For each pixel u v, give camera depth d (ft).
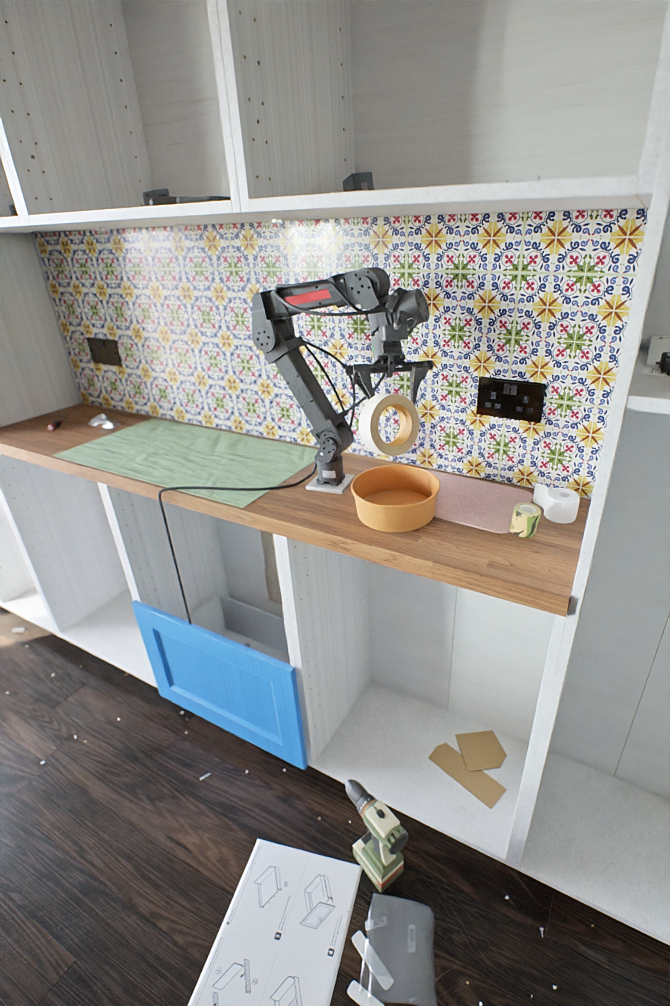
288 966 3.634
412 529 3.285
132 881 4.143
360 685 5.396
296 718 4.388
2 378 5.253
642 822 4.185
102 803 4.735
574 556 2.993
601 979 3.529
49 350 5.620
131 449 4.656
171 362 5.056
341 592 4.516
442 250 3.388
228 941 3.773
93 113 3.638
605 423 3.367
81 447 4.728
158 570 5.100
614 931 3.780
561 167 2.835
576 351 3.264
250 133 2.502
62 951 3.721
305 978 3.572
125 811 4.665
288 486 3.876
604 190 1.878
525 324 3.341
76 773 5.009
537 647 4.346
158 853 4.336
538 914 3.891
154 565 5.040
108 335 5.331
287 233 3.867
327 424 3.603
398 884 4.098
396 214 3.227
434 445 4.053
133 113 3.900
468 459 3.964
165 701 5.798
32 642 6.686
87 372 5.771
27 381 5.480
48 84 3.341
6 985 3.524
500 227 3.164
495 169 2.991
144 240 4.556
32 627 6.950
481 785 4.500
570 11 2.535
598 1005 3.403
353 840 4.412
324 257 3.809
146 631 5.036
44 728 5.485
